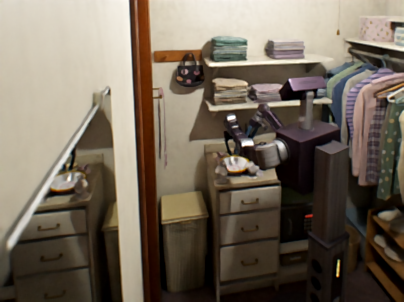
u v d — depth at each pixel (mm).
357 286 2271
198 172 2459
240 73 2411
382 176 1908
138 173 866
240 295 2203
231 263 2112
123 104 622
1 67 155
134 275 714
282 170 1510
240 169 2180
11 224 160
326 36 2508
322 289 1459
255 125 2081
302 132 1506
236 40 2122
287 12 2414
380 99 1992
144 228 892
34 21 198
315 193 1456
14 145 166
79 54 303
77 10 301
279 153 1449
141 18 1766
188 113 2375
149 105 1845
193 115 2385
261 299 2173
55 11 238
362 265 2455
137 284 774
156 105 2318
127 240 613
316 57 2314
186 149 2413
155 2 2212
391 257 2146
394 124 1868
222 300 2166
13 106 166
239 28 2358
